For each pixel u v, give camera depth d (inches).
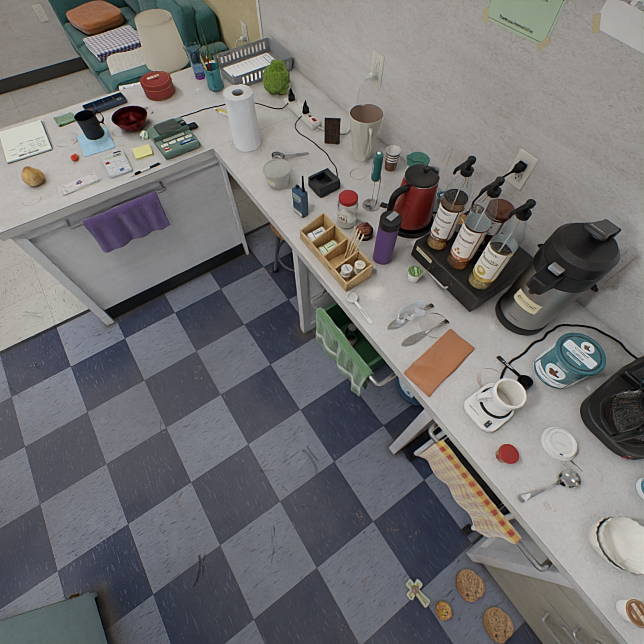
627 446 37.83
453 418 41.04
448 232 45.65
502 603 57.66
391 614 57.05
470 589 58.21
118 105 70.87
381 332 46.43
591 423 39.36
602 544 32.93
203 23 94.02
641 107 33.32
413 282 49.98
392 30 51.82
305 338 80.67
